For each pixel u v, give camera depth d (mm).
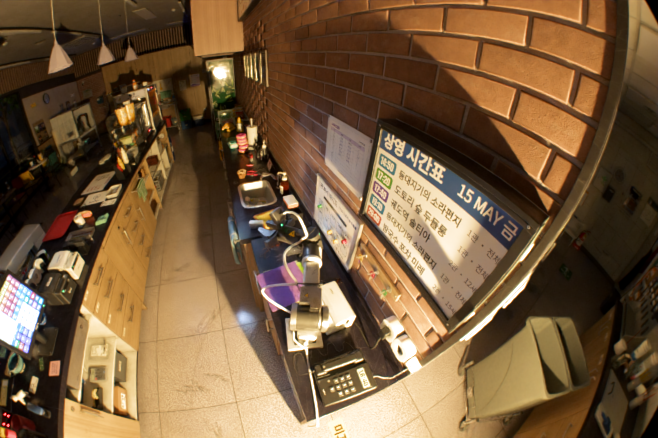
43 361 574
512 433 724
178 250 2424
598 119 105
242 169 1862
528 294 1719
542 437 391
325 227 1186
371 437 1047
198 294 1992
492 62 255
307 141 1242
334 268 1142
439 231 428
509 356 829
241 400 1289
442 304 434
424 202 459
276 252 1231
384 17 461
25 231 1406
